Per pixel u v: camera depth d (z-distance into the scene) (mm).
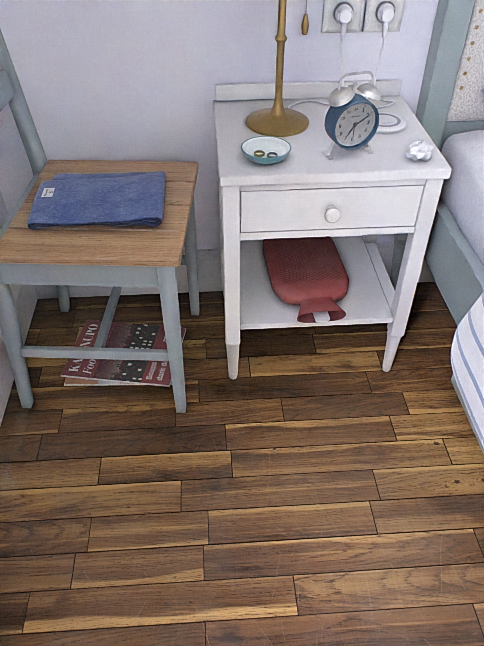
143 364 1499
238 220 1156
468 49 1253
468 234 1234
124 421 1380
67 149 1429
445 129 1378
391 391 1446
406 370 1498
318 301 1350
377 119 1091
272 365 1512
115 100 1357
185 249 1501
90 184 1245
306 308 1330
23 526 1185
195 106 1378
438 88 1301
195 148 1448
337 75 1351
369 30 1278
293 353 1543
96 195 1212
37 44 1266
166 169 1343
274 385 1461
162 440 1339
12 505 1219
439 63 1265
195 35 1274
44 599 1078
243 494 1237
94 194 1215
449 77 1287
